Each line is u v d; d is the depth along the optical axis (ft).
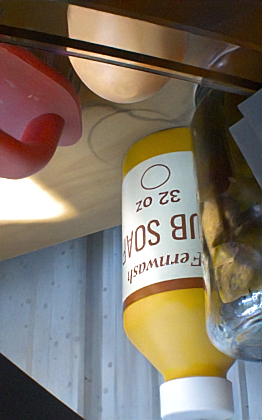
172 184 1.182
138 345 1.126
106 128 1.281
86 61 0.818
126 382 1.632
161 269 1.089
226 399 1.024
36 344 1.897
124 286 1.171
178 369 1.059
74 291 1.903
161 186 1.189
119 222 1.645
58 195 1.518
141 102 1.207
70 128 1.098
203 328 1.040
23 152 0.944
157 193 1.185
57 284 1.959
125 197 1.274
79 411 1.673
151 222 1.157
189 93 1.183
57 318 1.888
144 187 1.216
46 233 1.698
